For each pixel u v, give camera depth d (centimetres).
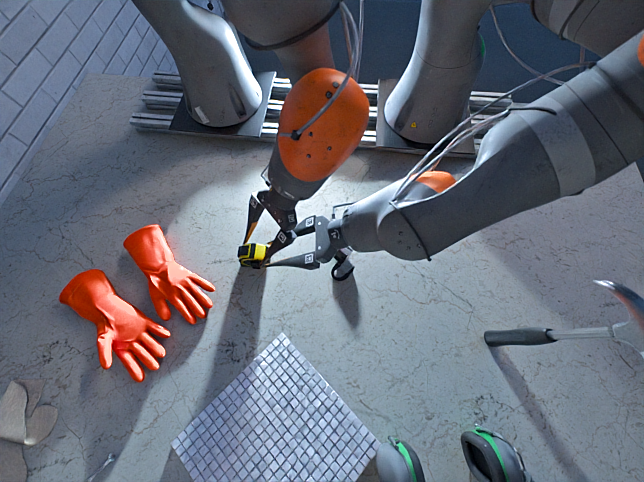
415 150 78.9
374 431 53.9
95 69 120.1
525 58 202.0
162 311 61.1
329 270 66.9
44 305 64.6
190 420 55.1
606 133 28.3
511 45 208.0
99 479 51.7
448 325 61.5
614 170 30.5
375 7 229.6
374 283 65.5
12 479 51.7
